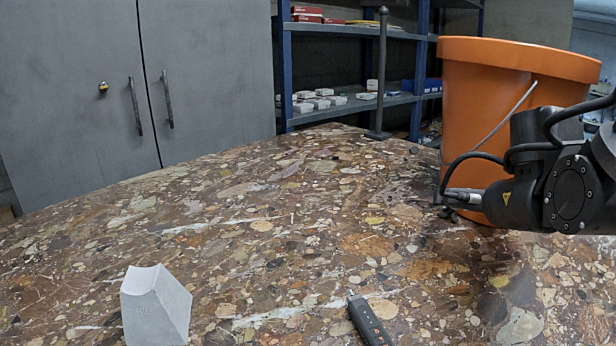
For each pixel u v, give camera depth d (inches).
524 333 9.81
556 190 6.84
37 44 20.31
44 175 24.84
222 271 14.01
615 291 10.68
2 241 15.04
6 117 20.47
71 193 27.44
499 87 12.82
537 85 11.65
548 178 7.25
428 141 80.94
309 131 35.42
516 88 12.27
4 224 16.95
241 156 28.18
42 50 20.86
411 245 15.63
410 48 86.16
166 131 32.86
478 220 16.93
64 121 24.74
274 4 52.92
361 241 16.11
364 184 22.41
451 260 14.33
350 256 15.00
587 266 12.67
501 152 14.23
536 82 11.23
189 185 22.67
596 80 10.99
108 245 15.53
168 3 27.37
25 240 15.38
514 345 9.41
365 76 75.17
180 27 29.35
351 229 17.16
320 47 64.11
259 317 11.54
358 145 30.61
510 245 15.06
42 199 25.31
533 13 67.95
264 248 15.67
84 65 24.24
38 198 24.97
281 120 44.84
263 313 11.74
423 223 17.50
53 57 21.84
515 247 14.86
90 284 12.58
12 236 15.66
